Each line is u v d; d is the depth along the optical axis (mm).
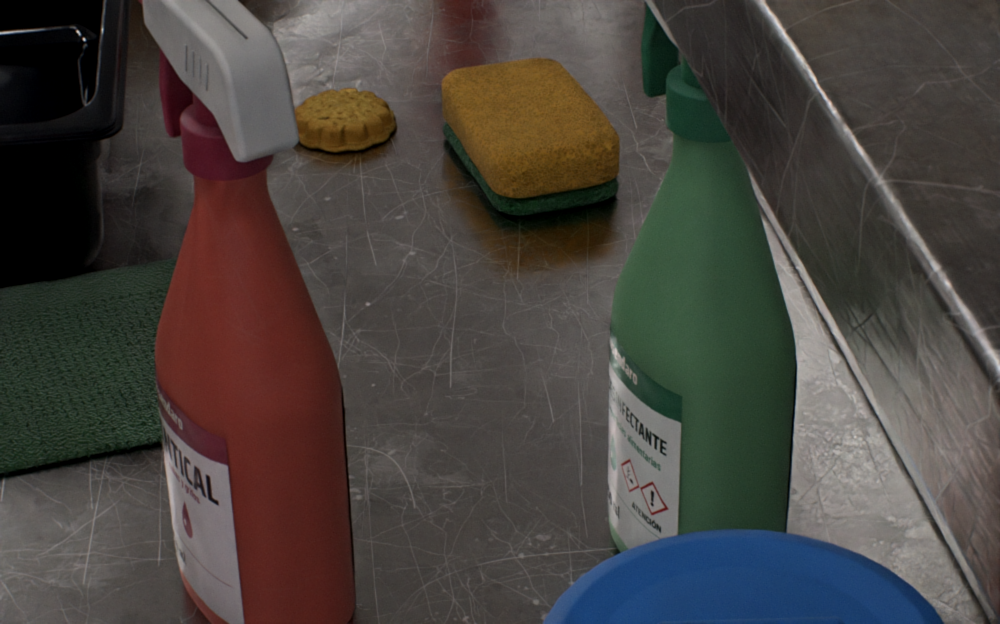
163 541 1019
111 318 1158
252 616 942
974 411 316
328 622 954
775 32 392
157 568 1003
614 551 1009
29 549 1014
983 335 314
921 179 348
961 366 319
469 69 1300
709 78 436
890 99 369
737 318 904
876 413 1090
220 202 872
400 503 1039
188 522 947
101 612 979
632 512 974
